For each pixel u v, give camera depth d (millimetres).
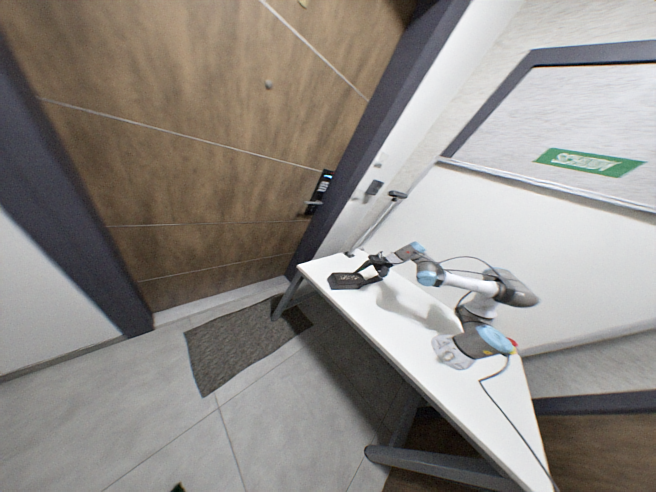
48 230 397
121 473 558
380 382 1054
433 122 946
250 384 854
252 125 573
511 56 726
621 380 524
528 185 610
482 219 713
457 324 769
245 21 406
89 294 568
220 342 971
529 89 701
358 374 1055
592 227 540
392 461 648
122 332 796
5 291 444
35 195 348
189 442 650
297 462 688
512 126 751
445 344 585
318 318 1324
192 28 374
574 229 564
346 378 1014
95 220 461
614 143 600
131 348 834
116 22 324
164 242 709
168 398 731
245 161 648
